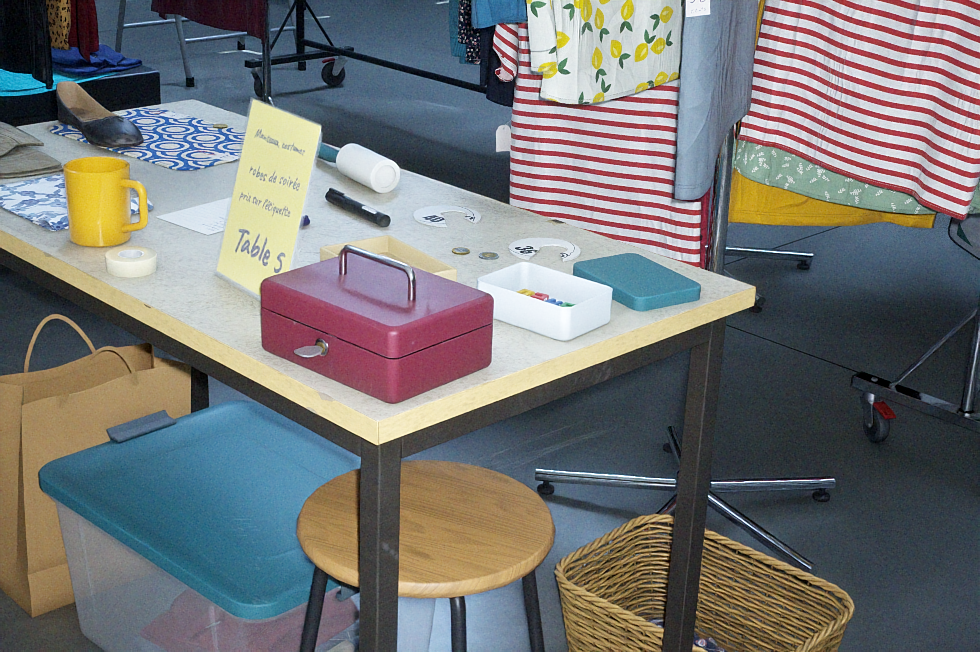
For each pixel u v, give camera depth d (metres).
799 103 2.451
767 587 2.331
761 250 4.126
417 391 1.470
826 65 2.391
